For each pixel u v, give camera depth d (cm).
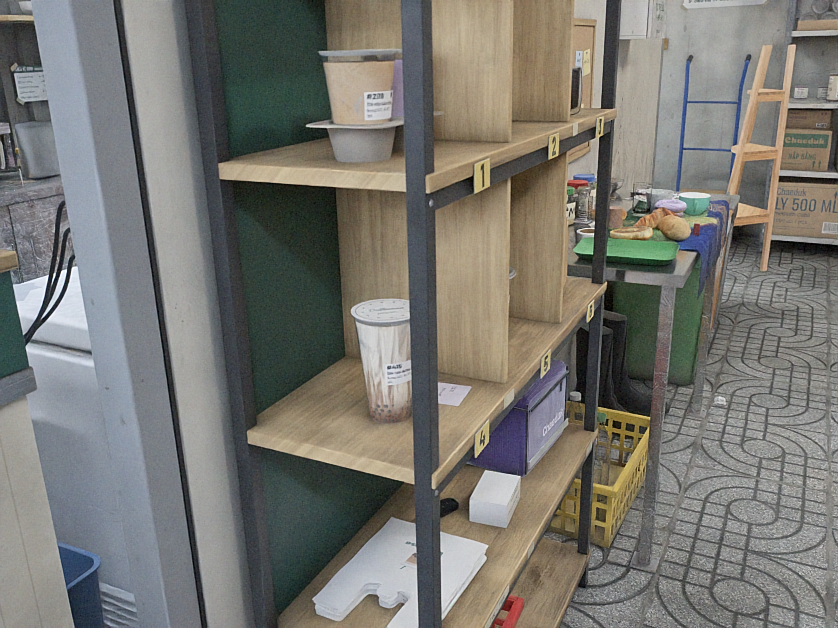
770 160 472.6
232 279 101.2
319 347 125.5
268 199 108.6
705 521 221.2
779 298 406.4
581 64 246.2
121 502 101.6
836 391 299.6
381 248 123.4
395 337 103.6
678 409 288.0
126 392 94.4
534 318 148.0
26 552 104.9
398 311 105.8
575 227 220.5
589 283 169.8
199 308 102.8
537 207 141.0
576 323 150.8
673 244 193.3
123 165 88.4
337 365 129.5
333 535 137.5
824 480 240.2
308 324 121.7
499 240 114.0
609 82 155.6
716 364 326.6
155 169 92.8
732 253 492.1
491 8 104.2
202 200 100.7
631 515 224.8
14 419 100.6
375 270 125.1
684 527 218.7
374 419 109.7
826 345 343.9
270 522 119.2
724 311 389.1
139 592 106.0
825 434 267.7
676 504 229.6
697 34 509.3
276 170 92.4
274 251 111.4
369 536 144.5
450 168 88.6
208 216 102.1
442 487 100.4
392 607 125.8
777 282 432.7
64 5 80.0
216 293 105.5
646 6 274.8
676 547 210.3
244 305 104.1
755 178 520.3
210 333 105.4
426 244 86.4
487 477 153.7
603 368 267.2
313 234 119.8
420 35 79.2
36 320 104.0
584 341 266.8
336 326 129.4
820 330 361.4
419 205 85.3
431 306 89.6
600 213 164.5
